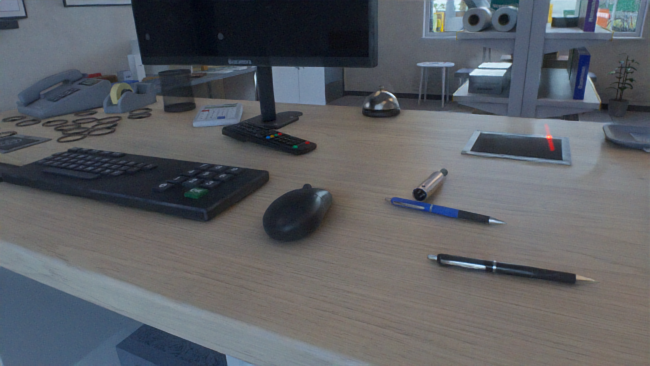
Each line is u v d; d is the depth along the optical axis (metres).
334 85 5.895
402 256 0.414
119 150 0.793
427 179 0.545
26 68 2.353
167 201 0.515
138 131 0.923
